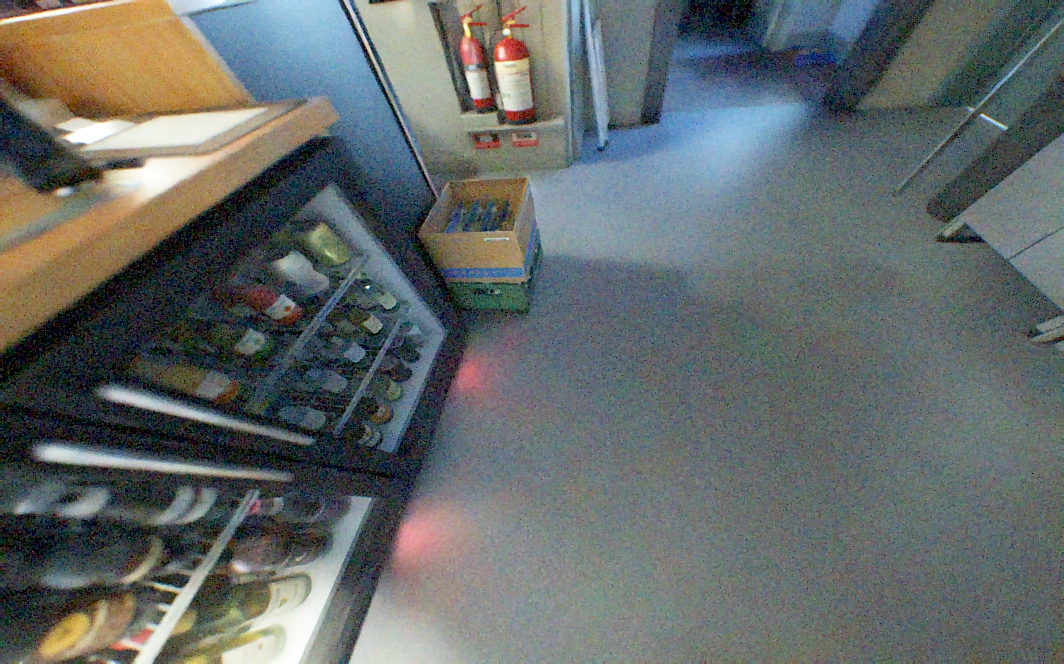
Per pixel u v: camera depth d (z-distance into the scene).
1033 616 0.662
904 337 1.090
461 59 1.771
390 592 0.806
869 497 0.820
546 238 1.668
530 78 1.728
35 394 0.272
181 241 0.382
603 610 0.741
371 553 0.732
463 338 1.142
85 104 0.637
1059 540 0.730
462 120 1.939
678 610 0.727
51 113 0.548
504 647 0.720
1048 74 1.673
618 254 1.525
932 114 2.044
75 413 0.295
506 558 0.824
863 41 1.983
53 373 0.280
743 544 0.788
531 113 1.860
